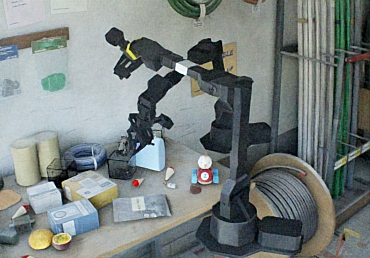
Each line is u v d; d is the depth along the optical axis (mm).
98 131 1775
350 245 2306
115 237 1206
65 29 1529
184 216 1300
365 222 2498
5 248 1148
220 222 1138
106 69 1712
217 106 1724
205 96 2102
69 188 1362
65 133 1678
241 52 2171
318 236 2065
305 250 2160
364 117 2728
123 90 1794
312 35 2211
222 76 1099
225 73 1104
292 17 2351
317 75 2284
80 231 1215
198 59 1484
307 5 2134
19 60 1470
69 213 1214
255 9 2049
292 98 2568
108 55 1698
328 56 2353
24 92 1519
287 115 2585
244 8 2094
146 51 1182
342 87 2055
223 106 1698
